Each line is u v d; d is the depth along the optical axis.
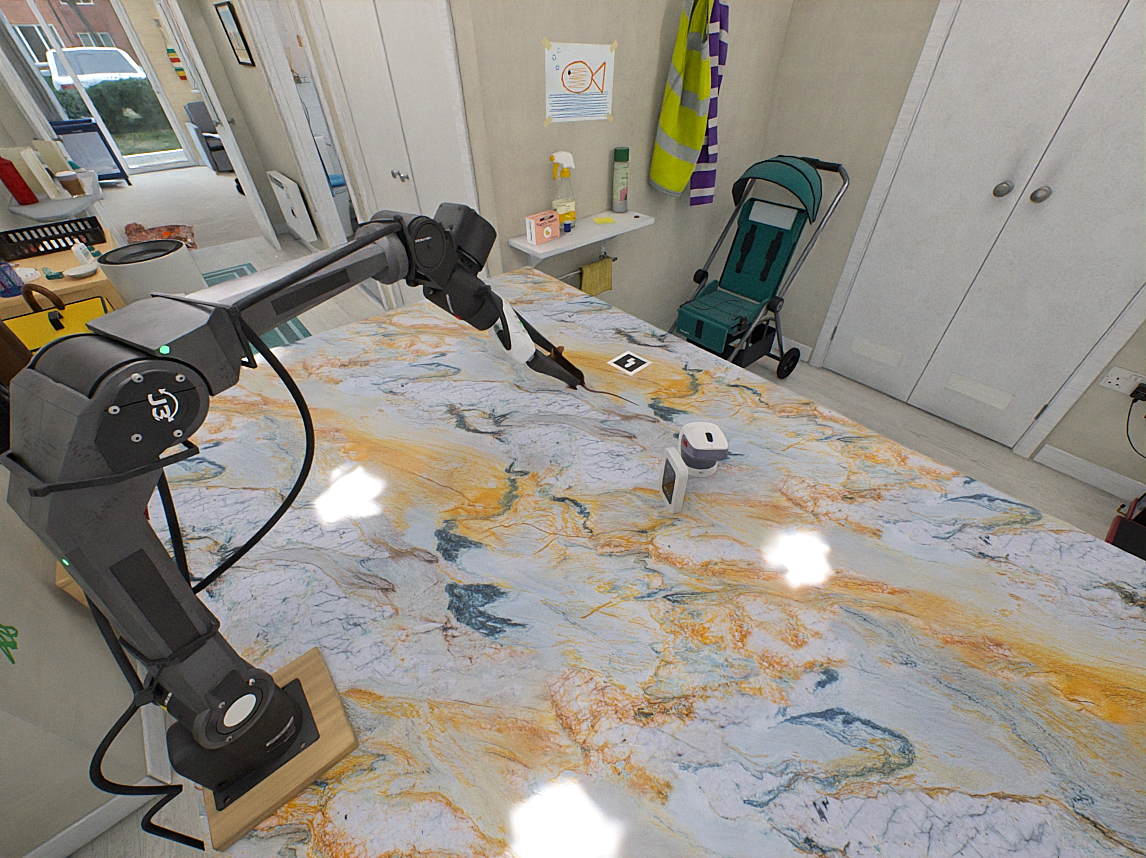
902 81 1.845
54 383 0.271
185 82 6.771
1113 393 1.761
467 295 0.539
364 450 0.857
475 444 0.863
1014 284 1.847
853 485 0.767
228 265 4.028
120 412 0.269
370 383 1.023
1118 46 1.429
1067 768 0.471
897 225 2.062
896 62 1.834
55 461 0.262
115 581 0.304
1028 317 1.857
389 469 0.818
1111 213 1.580
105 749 0.384
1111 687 0.527
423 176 1.913
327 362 1.094
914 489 0.757
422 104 1.677
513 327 0.574
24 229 2.085
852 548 0.674
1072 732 0.495
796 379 2.546
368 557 0.680
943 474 0.781
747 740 0.496
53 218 2.187
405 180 2.044
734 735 0.499
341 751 0.481
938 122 1.816
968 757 0.480
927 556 0.662
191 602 0.355
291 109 3.017
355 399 0.979
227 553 0.691
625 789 0.466
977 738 0.493
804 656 0.560
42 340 1.424
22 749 0.928
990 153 1.742
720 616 0.601
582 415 0.922
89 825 1.106
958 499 0.739
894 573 0.642
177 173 6.927
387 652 0.575
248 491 0.785
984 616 0.593
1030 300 1.831
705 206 2.301
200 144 6.510
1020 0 1.536
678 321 2.314
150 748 1.204
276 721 0.456
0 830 0.980
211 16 3.439
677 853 0.429
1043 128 1.616
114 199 5.837
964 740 0.491
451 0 1.303
